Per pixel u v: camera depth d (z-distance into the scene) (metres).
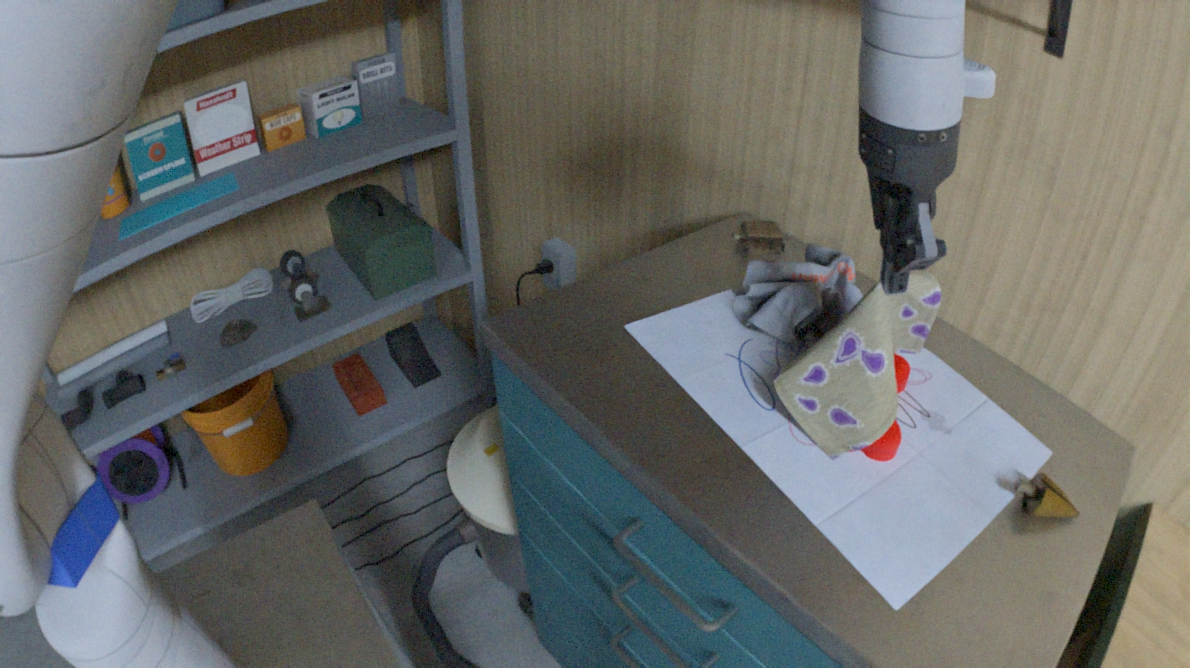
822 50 0.712
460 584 1.435
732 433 0.572
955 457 0.540
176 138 1.152
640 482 0.546
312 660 0.403
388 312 1.515
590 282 0.770
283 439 1.614
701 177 0.989
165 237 1.020
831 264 0.689
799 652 0.461
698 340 0.681
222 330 1.353
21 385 0.116
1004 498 0.494
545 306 0.728
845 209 0.794
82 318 1.259
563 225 1.380
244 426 1.417
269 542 0.488
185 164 1.200
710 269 0.799
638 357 0.658
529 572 1.019
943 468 0.529
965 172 0.627
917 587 0.430
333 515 1.572
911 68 0.315
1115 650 0.384
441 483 1.690
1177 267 0.436
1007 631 0.384
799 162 0.823
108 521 0.229
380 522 1.568
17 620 1.040
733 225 0.899
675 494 0.516
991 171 0.598
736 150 0.906
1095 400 0.573
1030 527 0.464
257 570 0.463
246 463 1.502
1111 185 0.477
